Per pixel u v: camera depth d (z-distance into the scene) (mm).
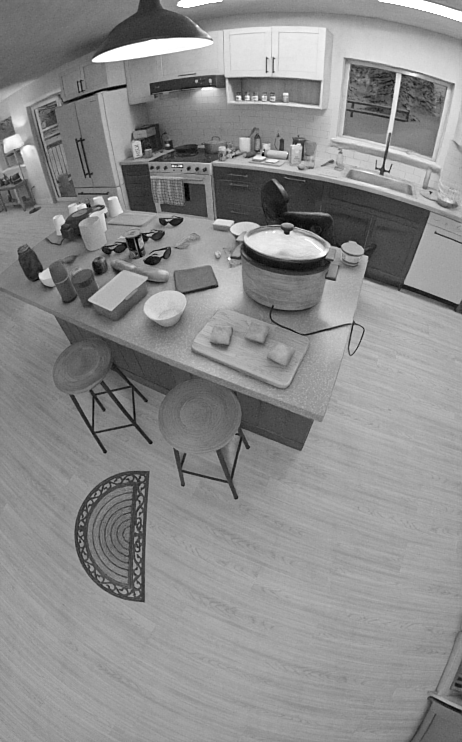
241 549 1319
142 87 2173
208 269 1206
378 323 2320
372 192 2018
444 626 929
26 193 4543
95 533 1316
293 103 2054
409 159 2116
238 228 1365
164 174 2606
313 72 1662
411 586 1122
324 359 920
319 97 2017
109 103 2146
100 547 1272
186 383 1184
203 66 1873
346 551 1290
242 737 615
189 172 2503
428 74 1439
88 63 1794
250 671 896
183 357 927
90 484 1504
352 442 1688
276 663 923
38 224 3908
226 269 1222
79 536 1296
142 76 2067
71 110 2161
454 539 1249
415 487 1481
